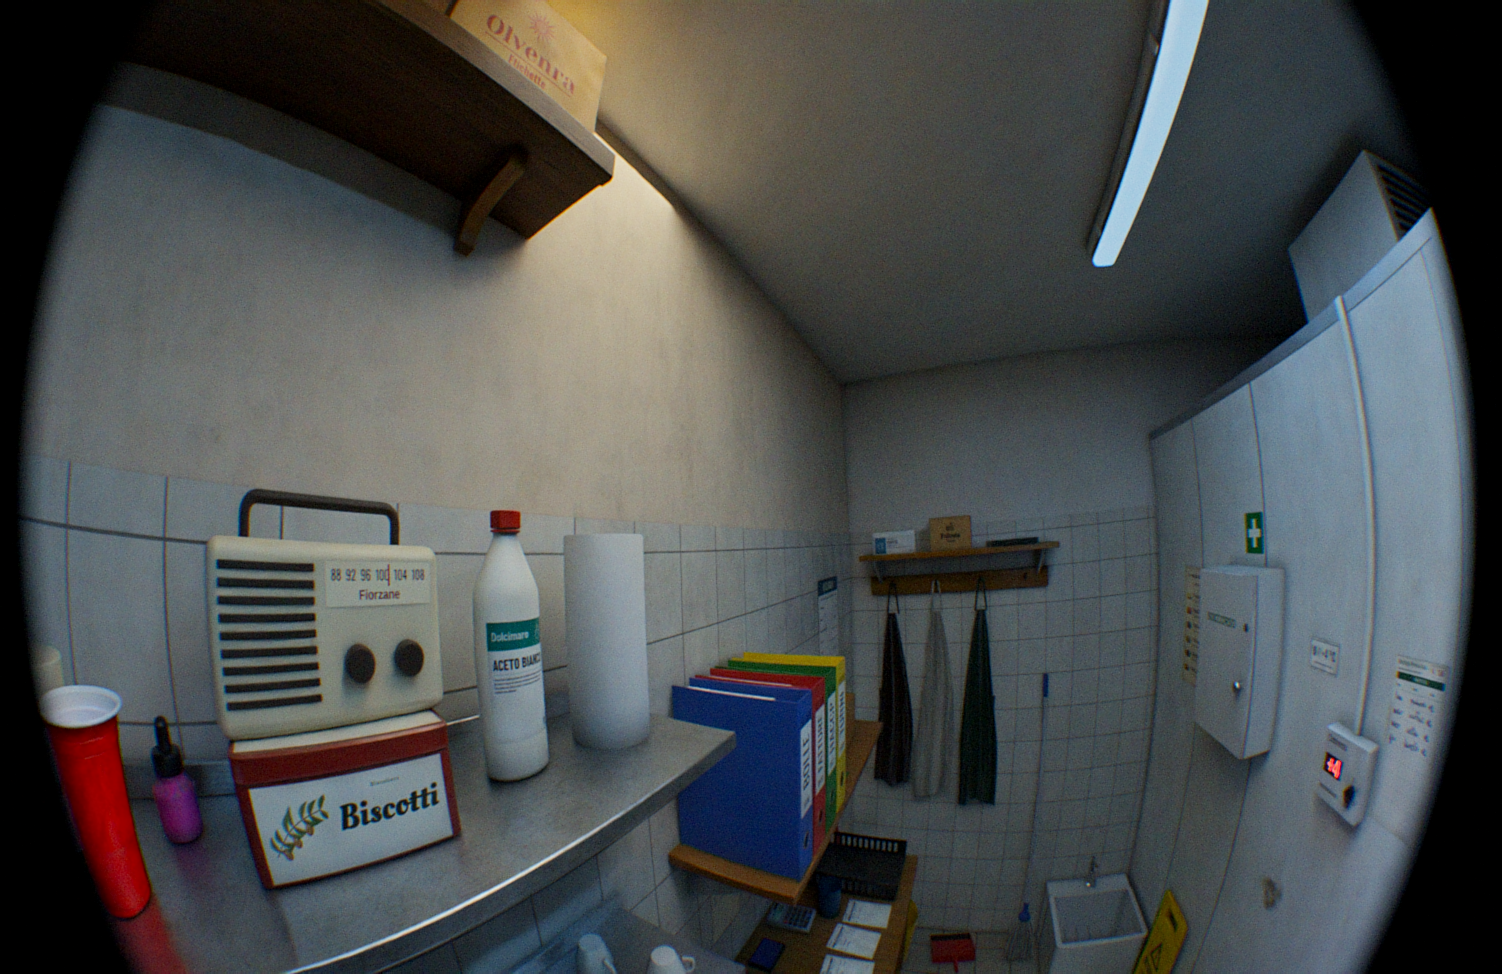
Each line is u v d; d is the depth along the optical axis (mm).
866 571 2253
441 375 474
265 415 263
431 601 318
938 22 531
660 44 599
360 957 124
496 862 257
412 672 283
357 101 269
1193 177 619
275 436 275
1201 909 647
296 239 275
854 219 1101
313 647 211
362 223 352
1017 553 1884
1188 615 1188
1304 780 342
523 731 403
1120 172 690
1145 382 1575
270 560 186
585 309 720
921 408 2162
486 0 325
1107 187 780
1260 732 567
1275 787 463
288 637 192
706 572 1027
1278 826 397
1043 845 1646
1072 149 722
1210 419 992
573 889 570
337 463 345
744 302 1320
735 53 632
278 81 177
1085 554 1712
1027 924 1466
